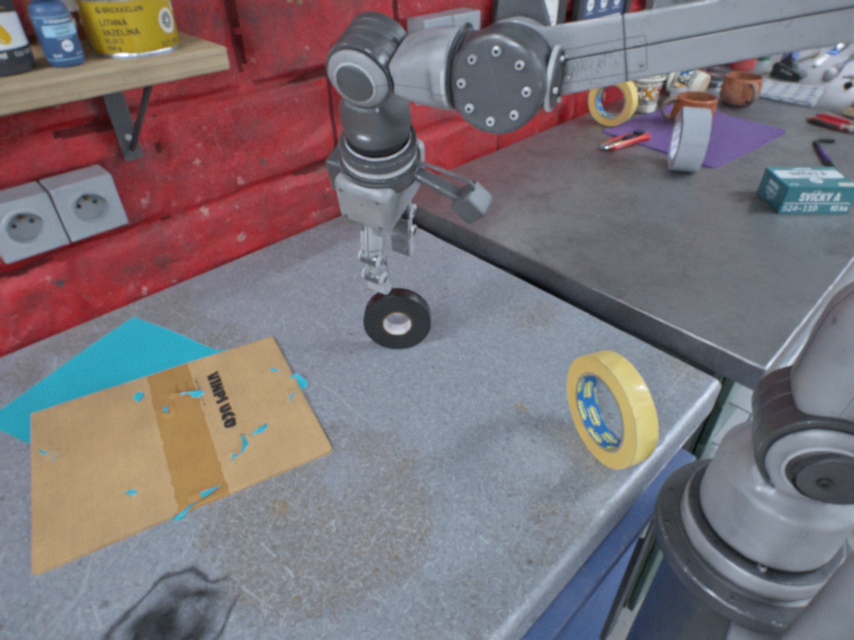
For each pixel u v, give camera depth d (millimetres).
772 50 319
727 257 904
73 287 774
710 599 480
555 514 541
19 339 749
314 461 592
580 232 969
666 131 1347
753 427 453
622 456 543
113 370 701
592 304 854
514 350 728
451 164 1209
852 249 922
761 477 444
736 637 469
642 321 801
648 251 919
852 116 1419
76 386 679
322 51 880
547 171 1172
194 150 807
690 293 826
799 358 413
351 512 544
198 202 845
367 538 522
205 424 626
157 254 835
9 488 567
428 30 374
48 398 663
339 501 554
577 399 602
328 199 1018
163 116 769
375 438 616
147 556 509
